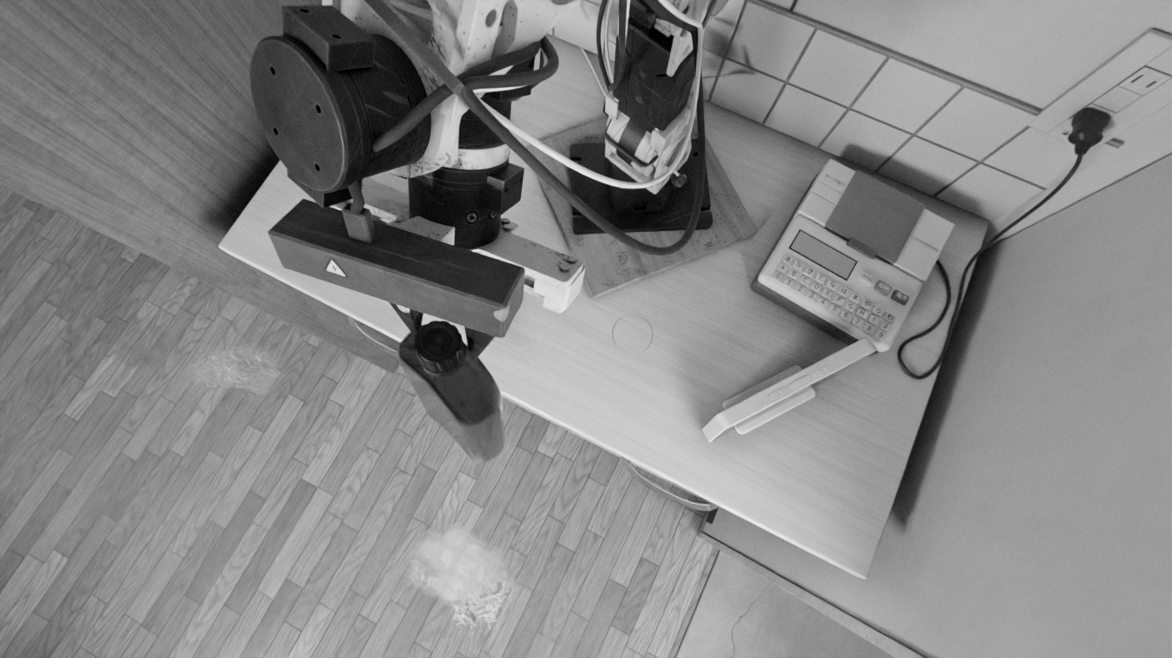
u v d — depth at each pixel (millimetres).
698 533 1384
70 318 1528
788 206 681
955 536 537
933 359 632
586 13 677
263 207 681
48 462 1430
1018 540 465
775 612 1338
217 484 1415
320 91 182
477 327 255
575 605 1342
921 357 632
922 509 604
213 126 633
